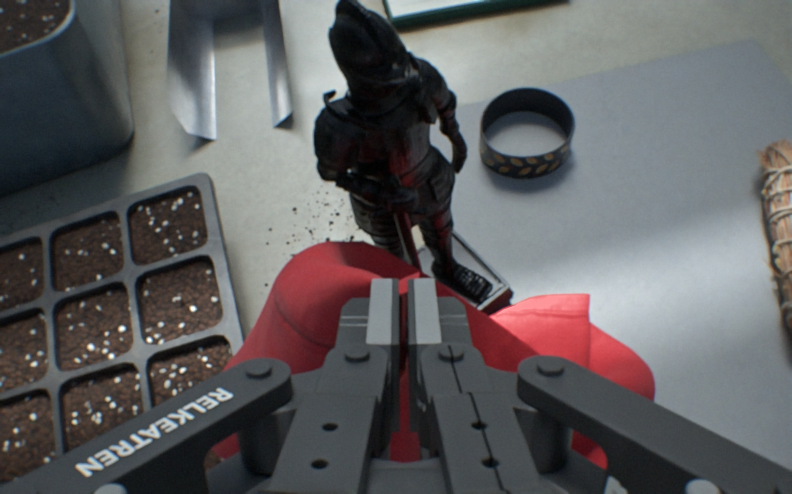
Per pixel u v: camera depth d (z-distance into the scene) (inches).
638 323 15.99
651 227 17.21
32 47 15.21
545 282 16.71
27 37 17.21
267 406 4.77
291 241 17.91
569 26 20.98
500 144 18.82
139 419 4.41
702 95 19.20
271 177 18.98
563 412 4.57
